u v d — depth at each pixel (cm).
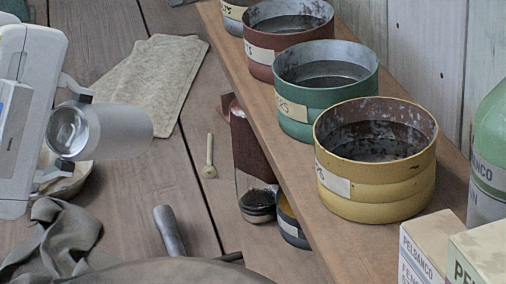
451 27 68.2
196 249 98.6
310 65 77.9
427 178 61.0
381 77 81.8
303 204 64.7
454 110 71.5
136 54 144.5
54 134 81.0
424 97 78.0
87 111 80.3
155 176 113.3
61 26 164.2
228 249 98.0
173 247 95.8
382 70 83.1
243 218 103.0
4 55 73.1
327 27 80.5
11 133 69.9
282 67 75.7
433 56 73.5
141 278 78.0
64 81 78.1
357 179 59.4
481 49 63.4
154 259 80.9
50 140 81.3
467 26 66.2
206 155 116.7
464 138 70.6
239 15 91.3
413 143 66.7
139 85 134.5
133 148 89.6
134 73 137.8
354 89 69.0
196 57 142.7
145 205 107.5
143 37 155.0
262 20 87.2
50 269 93.7
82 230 101.8
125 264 80.3
